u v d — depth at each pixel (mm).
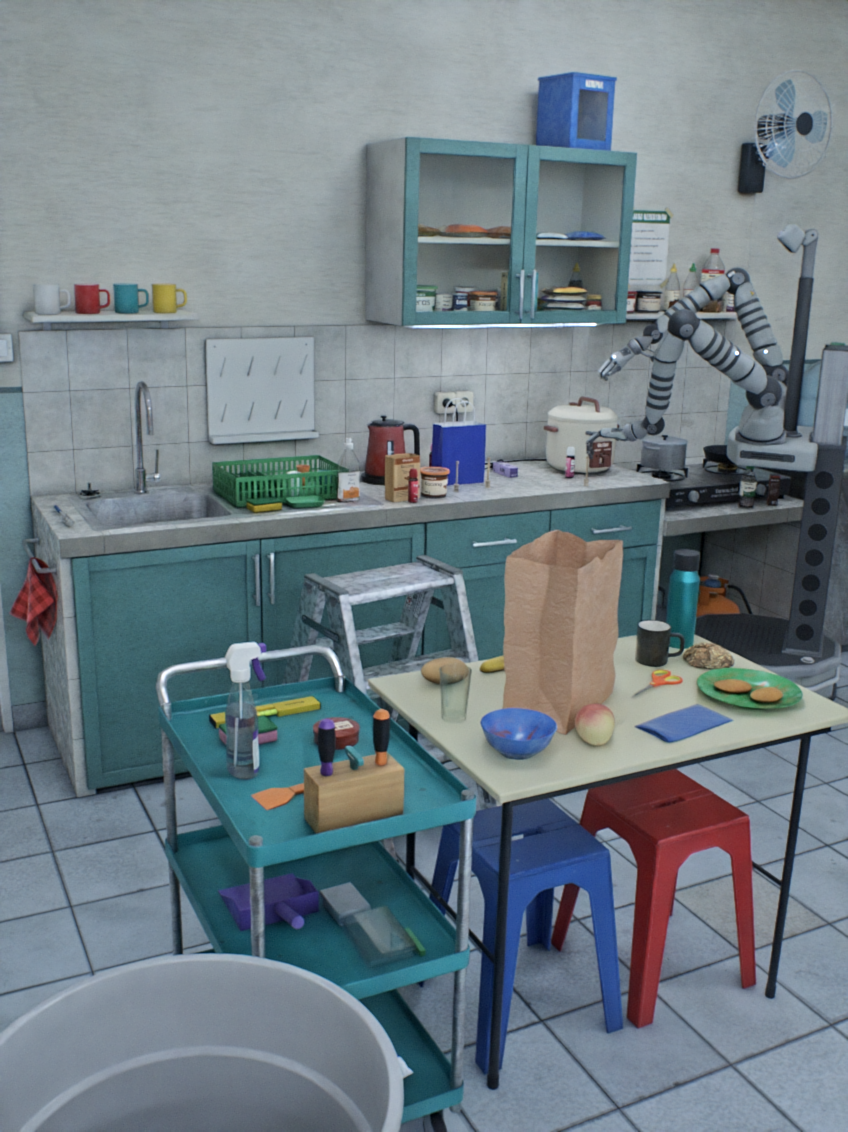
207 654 3543
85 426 3758
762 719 2357
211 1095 1647
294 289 3962
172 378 3847
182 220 3727
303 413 4082
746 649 4152
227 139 3721
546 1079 2353
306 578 3201
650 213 4539
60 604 3344
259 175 3801
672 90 4435
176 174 3678
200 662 2361
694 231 4661
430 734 2254
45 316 3427
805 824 3425
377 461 4012
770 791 3630
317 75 3797
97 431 3780
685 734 2268
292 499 3723
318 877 2294
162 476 3922
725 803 2617
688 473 4638
